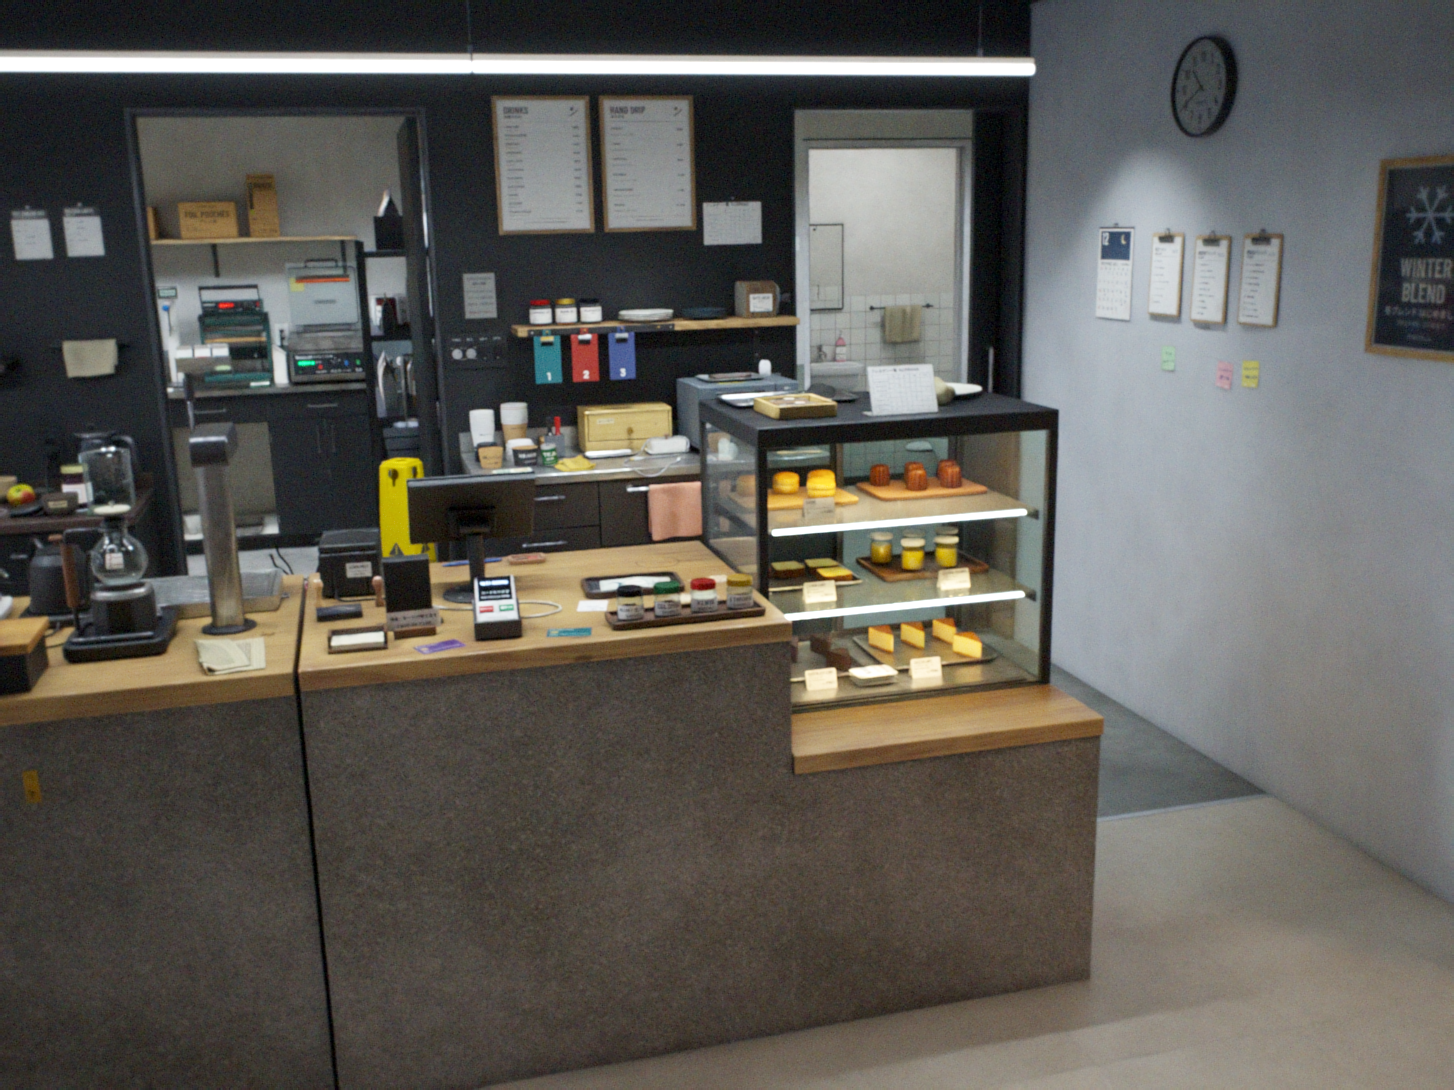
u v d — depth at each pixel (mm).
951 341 8648
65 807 2372
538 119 4524
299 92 4332
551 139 4549
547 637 2556
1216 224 3961
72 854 2393
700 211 4745
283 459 7171
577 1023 2702
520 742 2545
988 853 2867
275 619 2720
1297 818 3774
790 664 2655
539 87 4517
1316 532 3650
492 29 4441
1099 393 4661
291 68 2478
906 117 6746
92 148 4213
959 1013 2888
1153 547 4416
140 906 2444
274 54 2463
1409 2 3188
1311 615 3697
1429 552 3267
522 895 2612
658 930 2704
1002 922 2914
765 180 4781
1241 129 3817
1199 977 3002
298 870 2505
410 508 2808
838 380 8170
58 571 2693
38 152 4178
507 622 2546
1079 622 4920
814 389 3163
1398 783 3430
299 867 2504
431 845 2543
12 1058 2443
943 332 8621
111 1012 2471
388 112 4446
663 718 2609
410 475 4417
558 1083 2685
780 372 4946
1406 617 3357
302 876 2510
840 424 2807
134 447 4212
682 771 2643
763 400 2957
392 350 7769
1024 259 5099
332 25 4315
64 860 2391
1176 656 4339
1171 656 4366
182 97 4248
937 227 8460
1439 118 3130
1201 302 4044
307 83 4332
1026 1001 2926
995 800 2843
